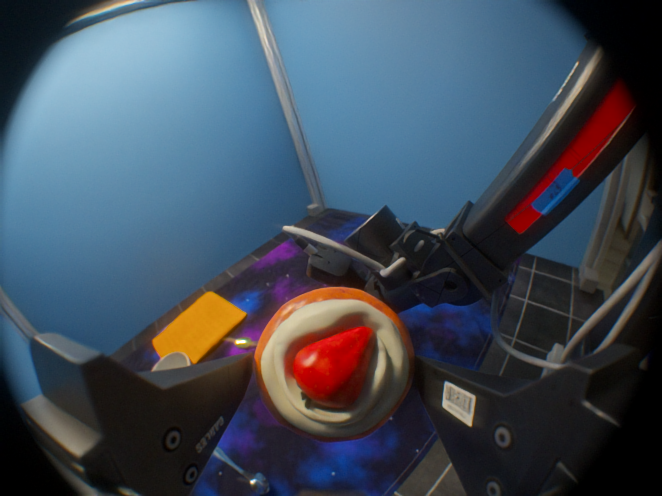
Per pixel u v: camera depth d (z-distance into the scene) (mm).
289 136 852
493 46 287
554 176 93
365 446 276
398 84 494
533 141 96
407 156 611
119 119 455
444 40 347
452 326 403
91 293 508
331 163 851
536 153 95
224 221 777
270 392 83
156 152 562
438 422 68
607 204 248
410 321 446
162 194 612
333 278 281
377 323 90
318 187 967
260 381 92
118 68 393
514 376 279
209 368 70
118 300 575
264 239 904
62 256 428
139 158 533
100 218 495
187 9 438
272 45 649
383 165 691
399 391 80
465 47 328
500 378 55
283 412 79
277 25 593
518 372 281
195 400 57
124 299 589
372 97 570
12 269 308
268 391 84
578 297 323
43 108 281
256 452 296
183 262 710
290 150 873
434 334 404
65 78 295
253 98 710
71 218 431
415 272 221
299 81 706
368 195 812
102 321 542
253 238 871
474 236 153
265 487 233
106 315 551
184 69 525
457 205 579
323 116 738
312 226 913
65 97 318
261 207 860
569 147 78
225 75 617
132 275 597
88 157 426
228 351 500
